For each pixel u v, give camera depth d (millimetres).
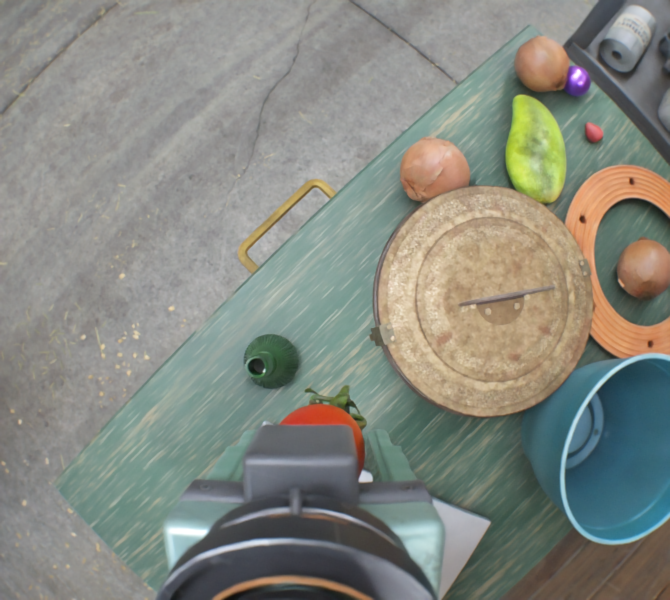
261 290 522
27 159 1108
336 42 1140
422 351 380
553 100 549
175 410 508
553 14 1162
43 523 1008
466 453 505
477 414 378
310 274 524
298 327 518
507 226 389
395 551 94
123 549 489
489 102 547
